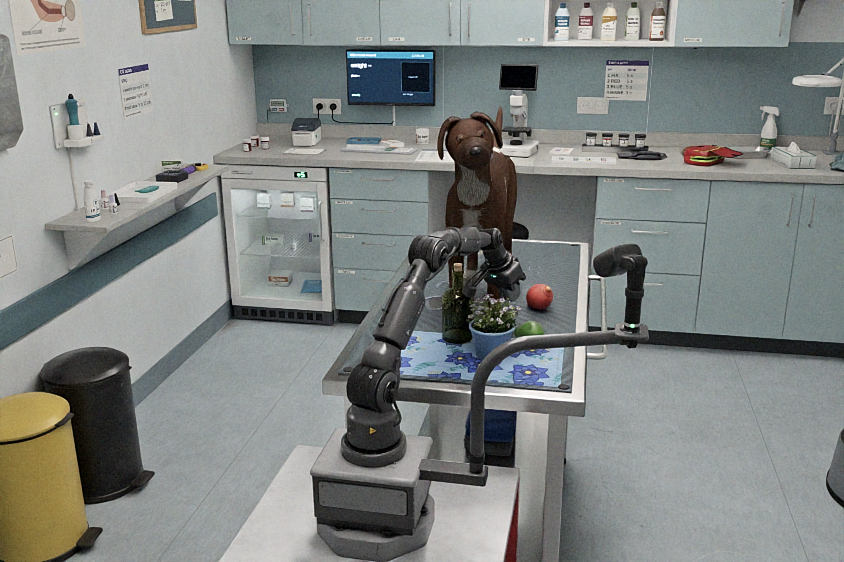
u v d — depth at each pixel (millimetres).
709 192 3840
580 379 1931
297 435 3378
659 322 4066
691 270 3953
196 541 2742
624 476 3078
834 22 4028
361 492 1602
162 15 3625
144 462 3198
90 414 2840
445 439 2900
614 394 3687
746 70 4173
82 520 2716
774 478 3056
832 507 2886
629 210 3919
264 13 4238
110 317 3389
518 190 4569
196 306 4149
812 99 4156
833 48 4064
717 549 2679
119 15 3329
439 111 4544
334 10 4164
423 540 1659
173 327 3925
